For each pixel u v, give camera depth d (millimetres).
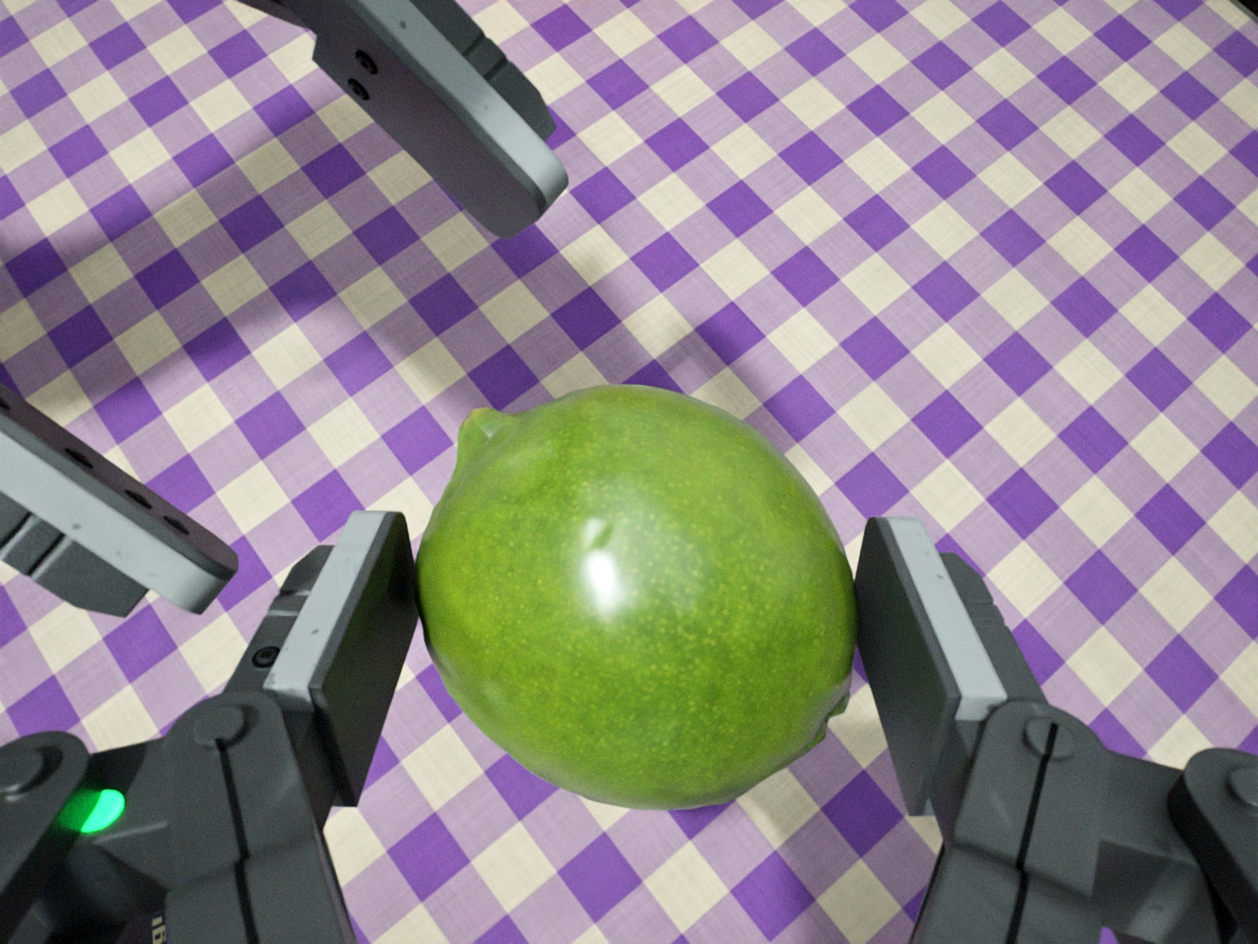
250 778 78
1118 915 83
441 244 483
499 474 110
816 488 444
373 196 492
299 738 88
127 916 84
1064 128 512
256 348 464
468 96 104
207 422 451
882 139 507
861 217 491
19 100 511
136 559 90
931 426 454
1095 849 72
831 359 465
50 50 523
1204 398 461
